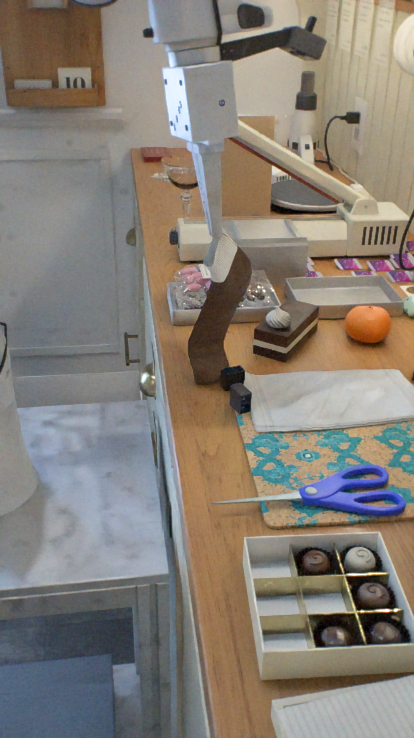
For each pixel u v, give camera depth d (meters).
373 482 0.785
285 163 1.309
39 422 1.144
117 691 1.447
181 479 0.807
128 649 1.713
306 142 1.871
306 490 0.764
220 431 0.888
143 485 1.015
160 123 2.102
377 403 0.932
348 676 0.592
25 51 1.952
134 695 1.440
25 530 0.933
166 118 2.097
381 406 0.926
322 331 1.125
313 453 0.845
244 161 1.551
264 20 0.790
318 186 1.347
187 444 0.864
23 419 1.150
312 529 0.741
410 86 1.490
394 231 1.366
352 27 1.822
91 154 2.115
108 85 2.034
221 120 0.793
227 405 0.939
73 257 2.268
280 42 0.819
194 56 0.786
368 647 0.577
